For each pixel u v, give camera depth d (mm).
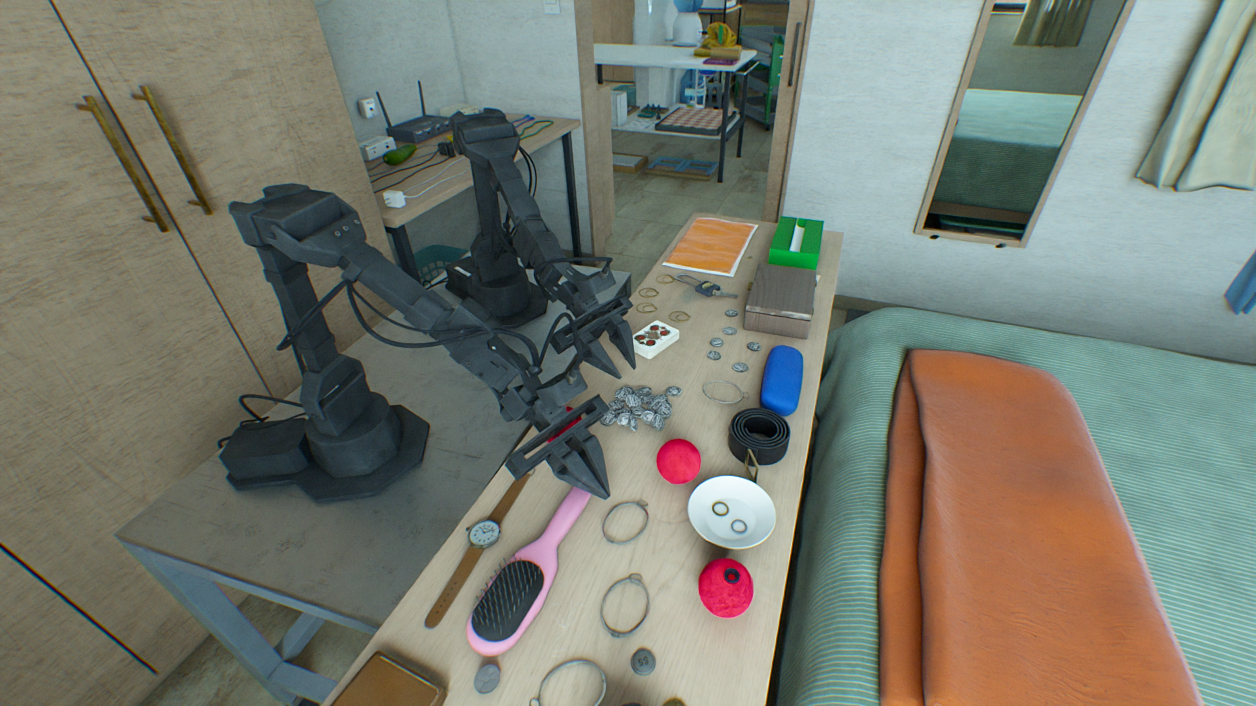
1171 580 811
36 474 913
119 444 1017
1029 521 853
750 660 550
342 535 781
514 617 566
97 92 888
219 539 776
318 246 621
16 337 856
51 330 894
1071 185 1930
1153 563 836
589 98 2405
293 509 817
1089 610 738
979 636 707
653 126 3928
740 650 558
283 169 1208
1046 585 771
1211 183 1645
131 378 1014
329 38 1859
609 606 596
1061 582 774
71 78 856
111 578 1050
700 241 1333
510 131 981
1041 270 2121
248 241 625
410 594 608
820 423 1417
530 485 732
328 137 1297
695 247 1312
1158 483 964
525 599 582
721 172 3845
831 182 2206
